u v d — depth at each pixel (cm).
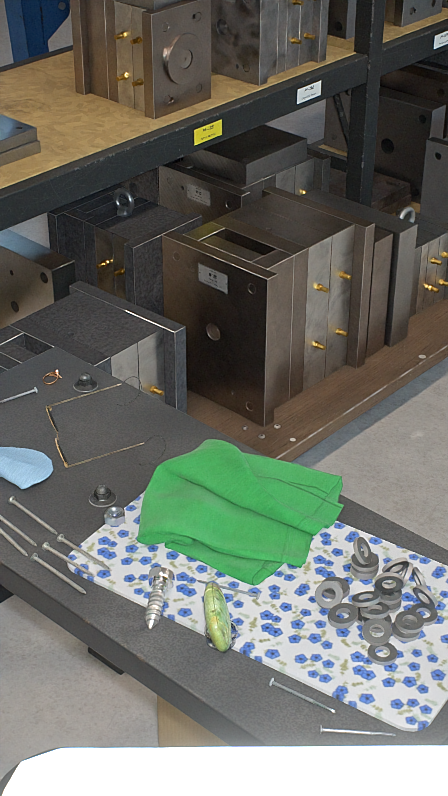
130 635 119.8
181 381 214.3
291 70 263.2
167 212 258.2
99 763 7.3
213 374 232.1
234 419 230.6
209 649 118.3
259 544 128.9
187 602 123.0
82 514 135.0
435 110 307.9
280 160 275.3
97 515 134.9
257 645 118.2
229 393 231.2
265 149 274.2
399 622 119.5
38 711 192.0
